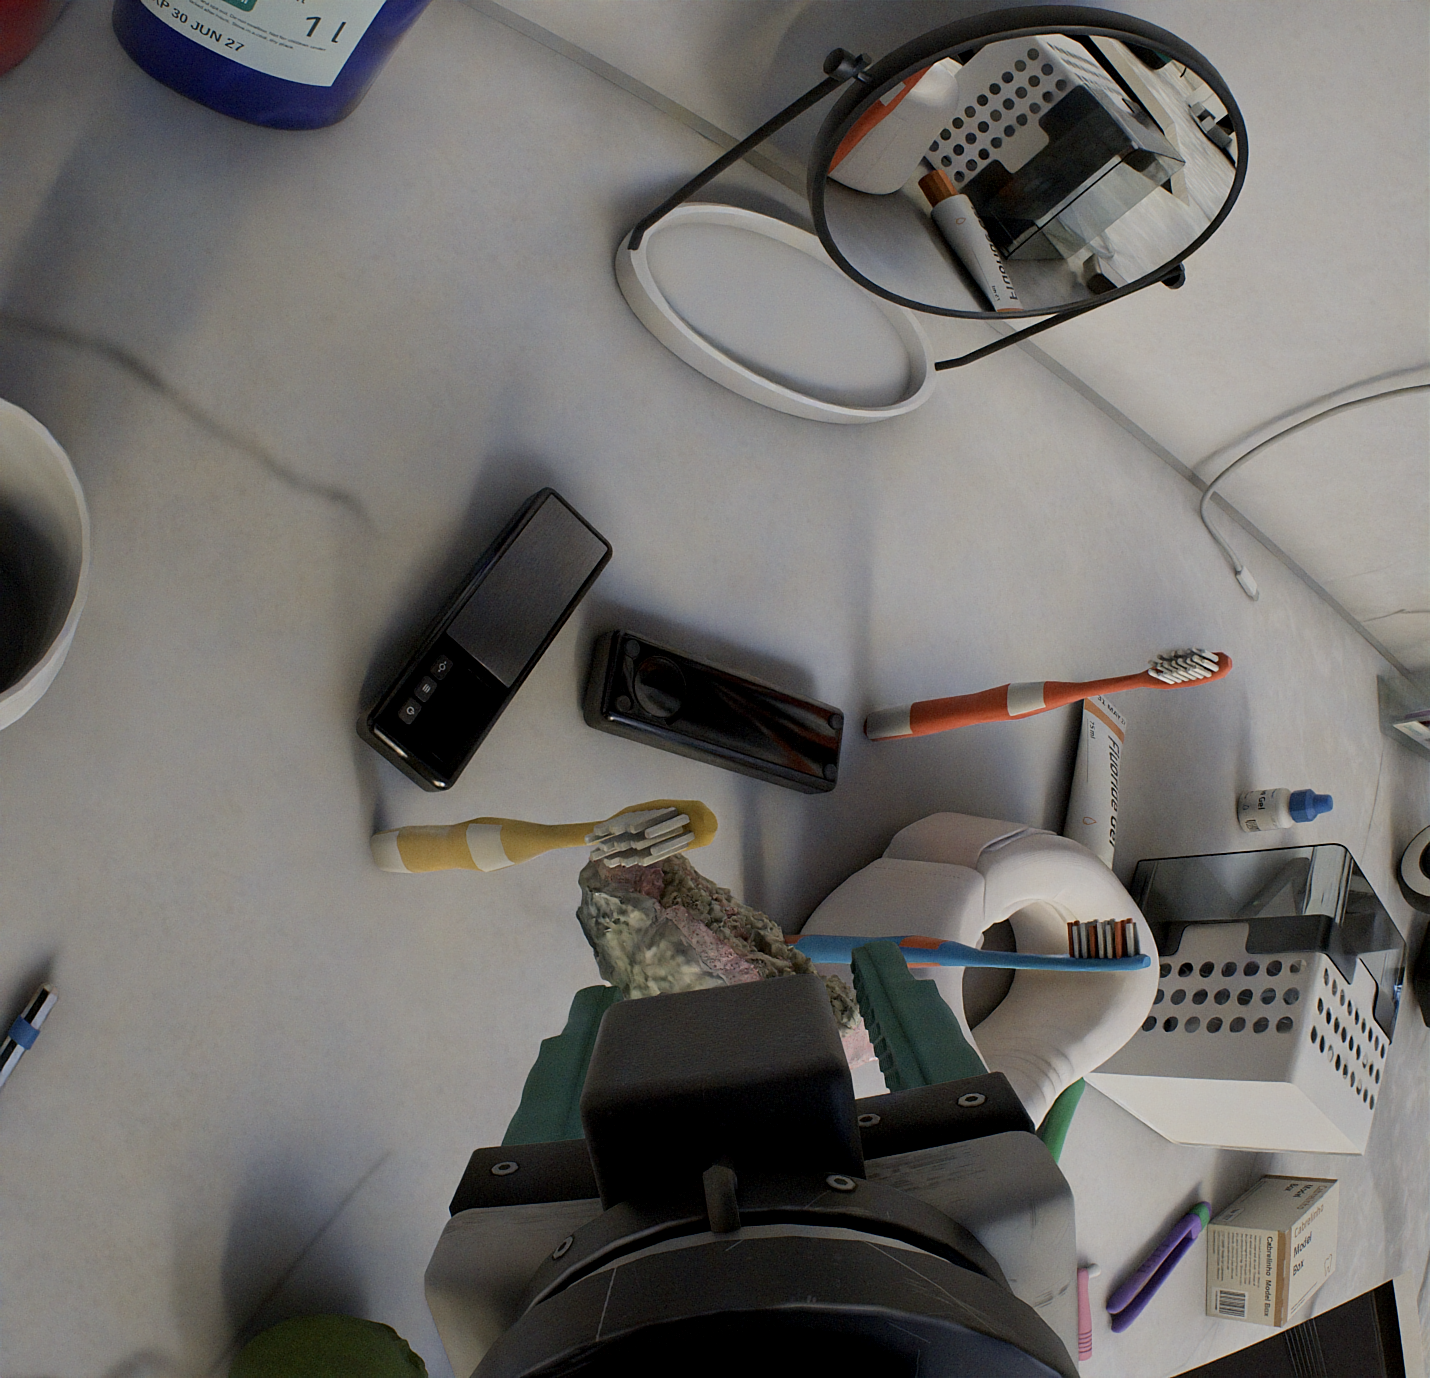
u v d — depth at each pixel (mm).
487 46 419
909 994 223
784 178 512
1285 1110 479
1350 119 391
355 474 362
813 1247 94
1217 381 609
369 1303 314
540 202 424
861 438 516
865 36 417
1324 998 468
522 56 429
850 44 423
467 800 370
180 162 331
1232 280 520
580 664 405
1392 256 466
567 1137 180
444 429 385
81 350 305
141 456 315
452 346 391
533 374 411
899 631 510
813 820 461
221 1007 307
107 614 303
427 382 383
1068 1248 120
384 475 368
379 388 371
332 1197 315
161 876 302
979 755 532
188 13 290
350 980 334
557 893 385
